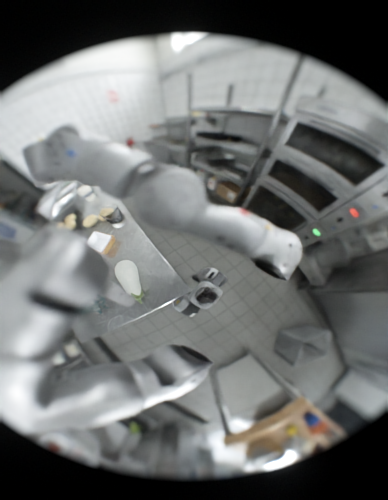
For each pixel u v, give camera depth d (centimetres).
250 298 112.6
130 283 30.5
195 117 59.8
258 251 12.7
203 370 8.2
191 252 132.8
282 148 34.6
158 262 38.7
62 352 65.1
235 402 26.7
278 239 11.8
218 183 124.8
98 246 38.9
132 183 8.6
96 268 6.0
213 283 50.8
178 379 6.6
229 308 109.9
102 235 38.5
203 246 135.2
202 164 108.6
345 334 43.1
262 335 94.6
